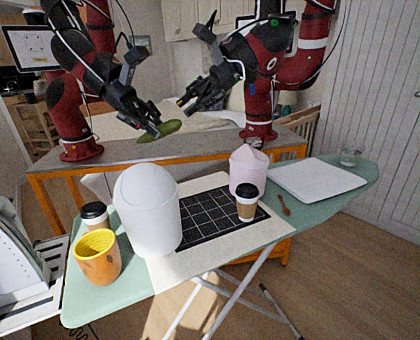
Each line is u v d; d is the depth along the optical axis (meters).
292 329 1.166
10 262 0.461
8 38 0.825
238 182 0.716
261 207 0.705
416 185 1.484
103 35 0.882
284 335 1.162
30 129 3.308
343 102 1.669
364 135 1.630
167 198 0.494
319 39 0.829
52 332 1.242
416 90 1.332
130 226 0.500
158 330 1.219
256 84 0.992
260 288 1.398
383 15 1.344
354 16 1.454
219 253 0.554
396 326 1.168
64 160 1.058
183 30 3.127
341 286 1.378
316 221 0.642
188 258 0.547
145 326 1.241
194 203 0.741
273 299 1.312
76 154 1.066
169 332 1.033
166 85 4.400
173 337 1.185
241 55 0.538
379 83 1.464
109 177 1.695
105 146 1.211
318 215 0.657
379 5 1.344
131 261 0.549
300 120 1.727
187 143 1.177
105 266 0.457
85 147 1.080
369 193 1.731
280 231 0.608
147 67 4.058
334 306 1.275
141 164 0.512
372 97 1.518
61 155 1.106
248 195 0.589
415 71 1.313
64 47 0.520
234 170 0.713
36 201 2.435
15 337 0.940
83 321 0.439
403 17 1.281
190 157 1.063
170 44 4.174
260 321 1.229
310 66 0.888
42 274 0.513
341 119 1.718
